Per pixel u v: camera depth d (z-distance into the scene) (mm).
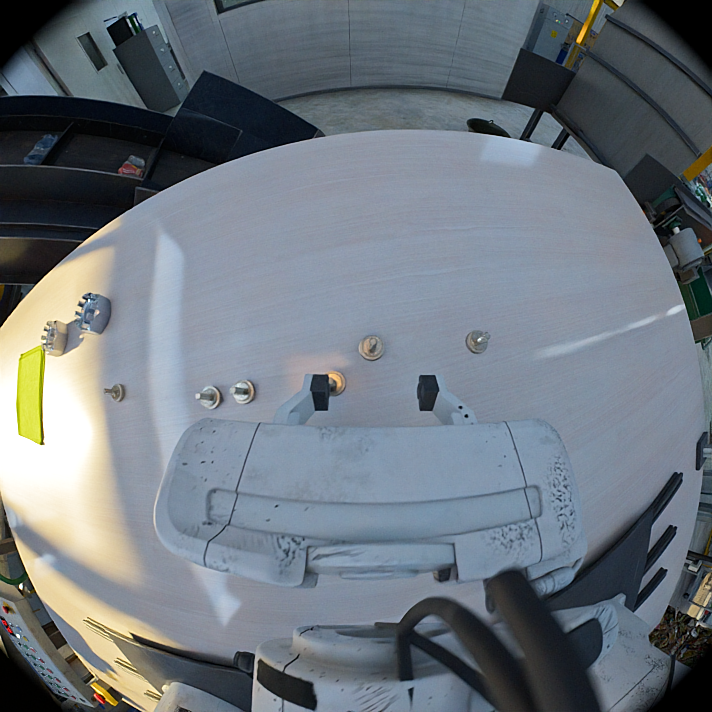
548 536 69
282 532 83
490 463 101
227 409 203
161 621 150
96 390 206
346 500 92
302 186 244
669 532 139
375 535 83
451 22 763
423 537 81
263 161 256
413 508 91
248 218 237
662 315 216
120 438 196
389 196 239
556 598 135
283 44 947
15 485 167
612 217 247
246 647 151
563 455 98
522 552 68
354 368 208
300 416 147
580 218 241
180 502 81
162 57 973
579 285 221
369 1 618
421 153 255
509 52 944
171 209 247
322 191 242
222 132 686
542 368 205
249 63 1043
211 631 154
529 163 259
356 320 215
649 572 134
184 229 239
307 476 100
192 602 162
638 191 430
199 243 234
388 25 862
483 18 640
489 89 1465
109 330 219
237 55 927
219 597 166
